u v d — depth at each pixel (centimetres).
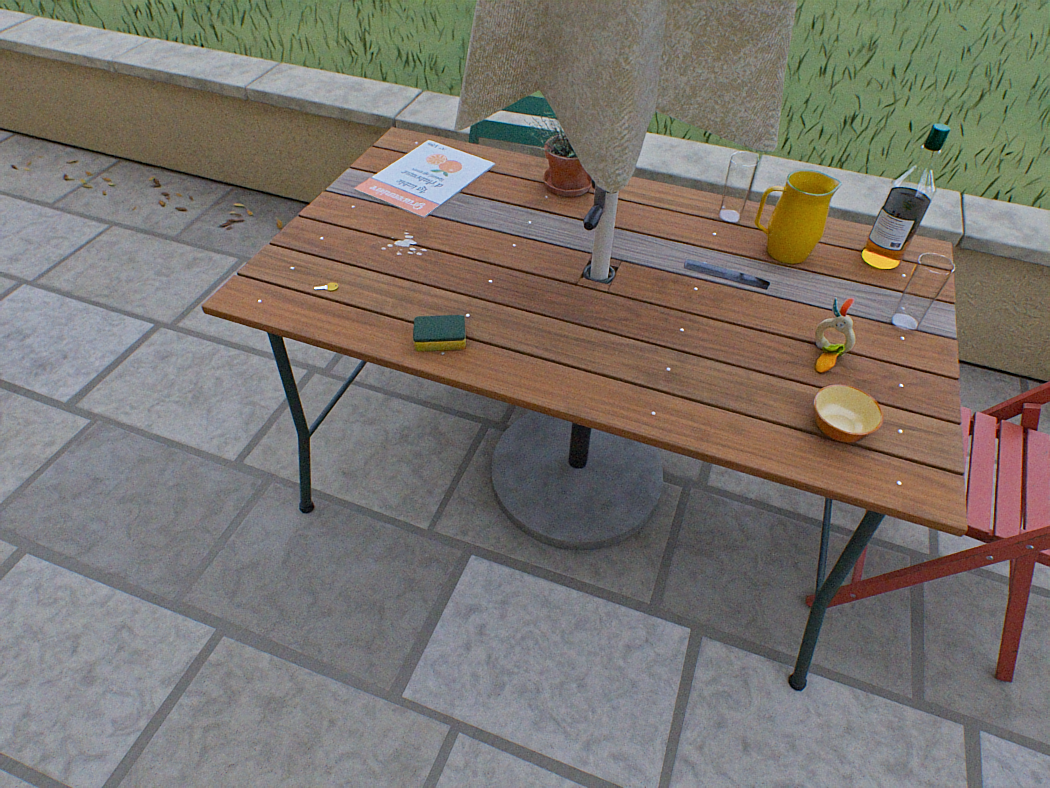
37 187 300.3
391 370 229.9
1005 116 350.8
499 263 149.6
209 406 218.2
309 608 174.0
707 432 119.0
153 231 280.3
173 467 202.3
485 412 218.3
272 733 154.2
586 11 93.4
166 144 300.5
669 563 184.0
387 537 187.9
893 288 146.1
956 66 392.4
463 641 168.9
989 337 226.5
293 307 139.0
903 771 151.0
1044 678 165.1
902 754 153.3
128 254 269.6
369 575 180.3
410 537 188.0
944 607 176.8
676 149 235.2
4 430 210.5
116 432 210.7
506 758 151.6
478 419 216.5
